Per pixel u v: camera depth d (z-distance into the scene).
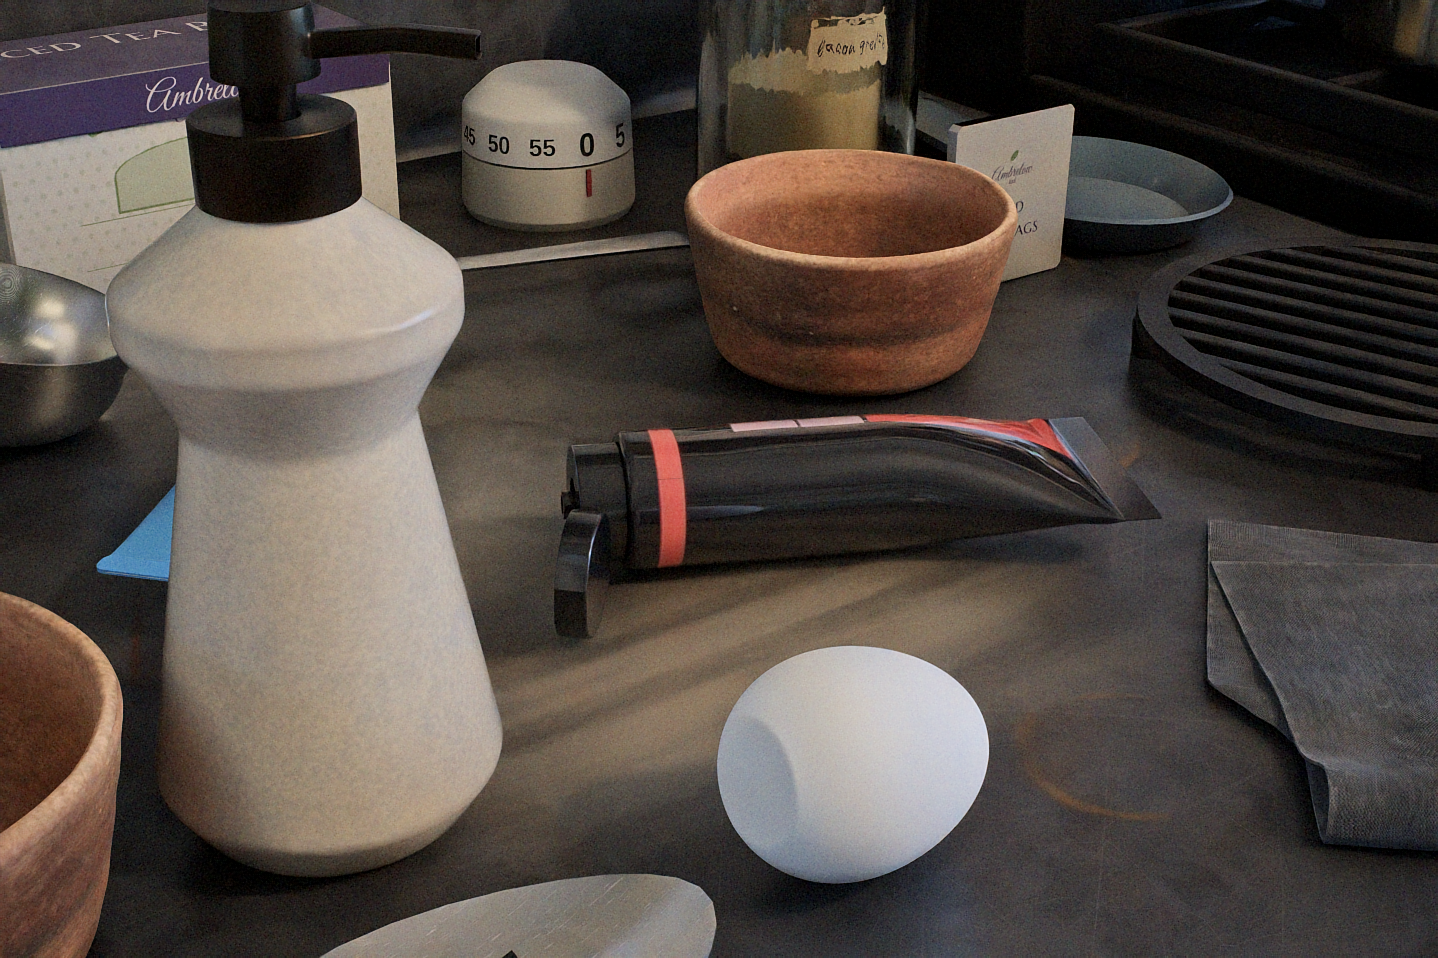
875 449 0.507
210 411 0.349
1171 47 0.872
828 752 0.370
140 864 0.403
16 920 0.329
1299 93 0.820
